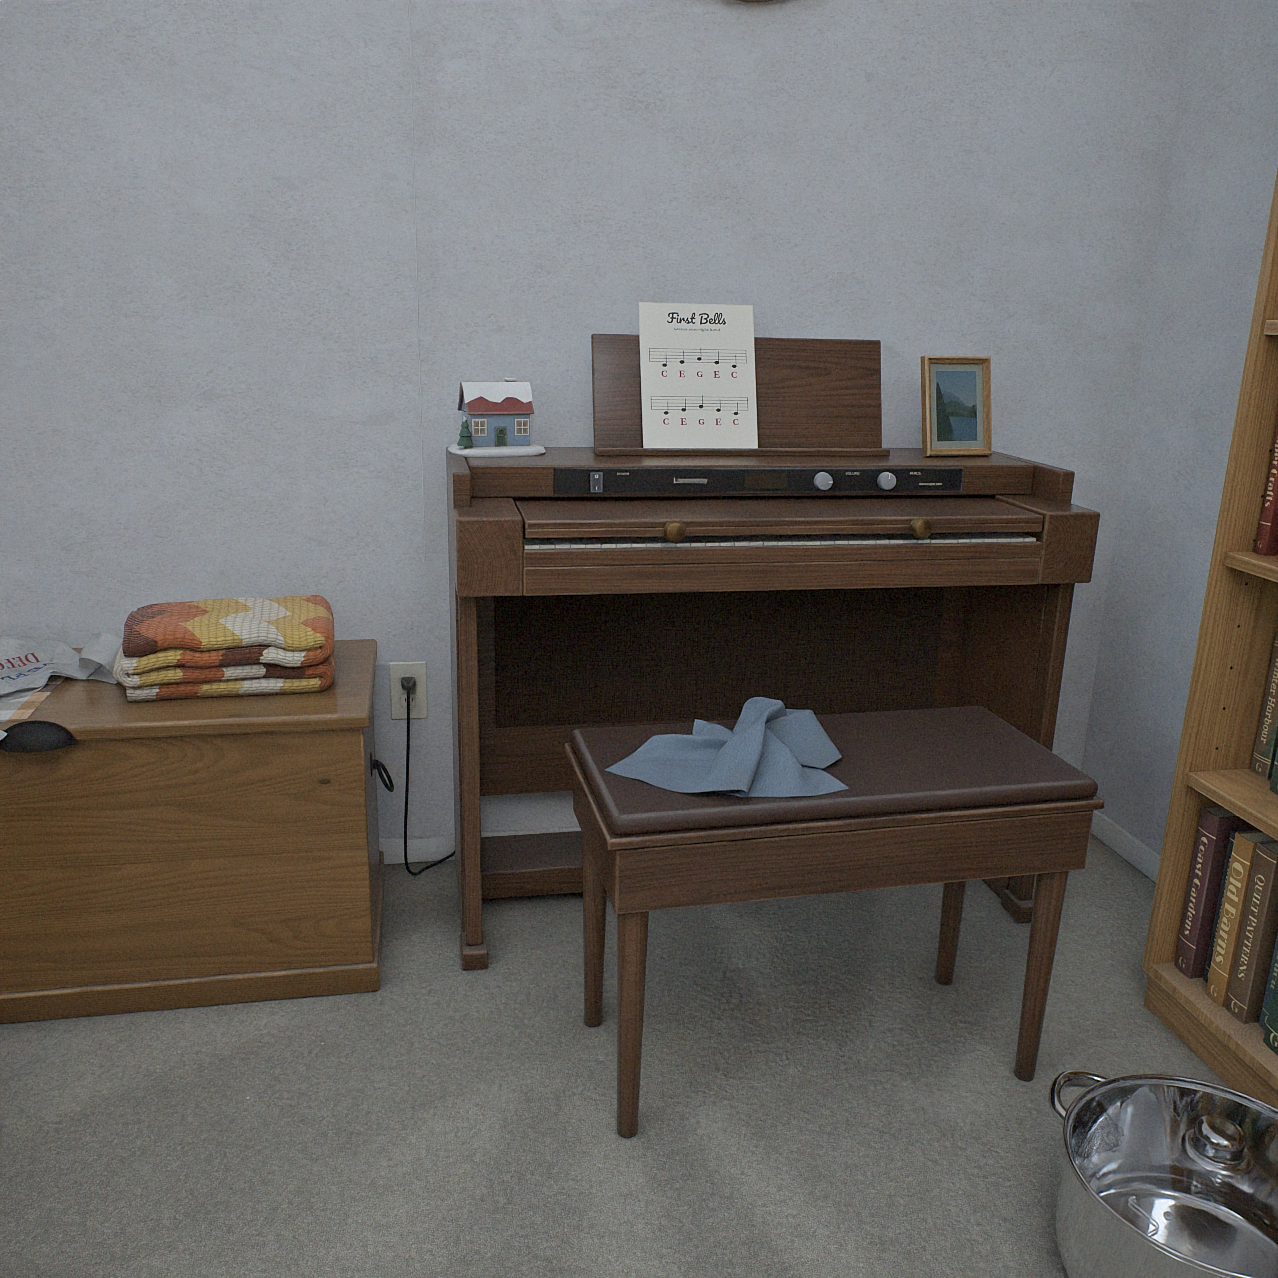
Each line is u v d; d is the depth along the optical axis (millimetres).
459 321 2006
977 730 1704
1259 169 1946
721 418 2034
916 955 1990
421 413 1989
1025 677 2071
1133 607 2325
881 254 2118
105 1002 1757
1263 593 1663
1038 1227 1403
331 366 1986
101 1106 1567
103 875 1708
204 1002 1789
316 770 1726
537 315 2029
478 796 1843
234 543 2038
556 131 1950
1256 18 1943
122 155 1835
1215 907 1750
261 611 1816
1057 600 1953
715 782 1452
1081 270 2202
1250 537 1632
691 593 2163
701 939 2022
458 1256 1337
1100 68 2100
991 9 2033
